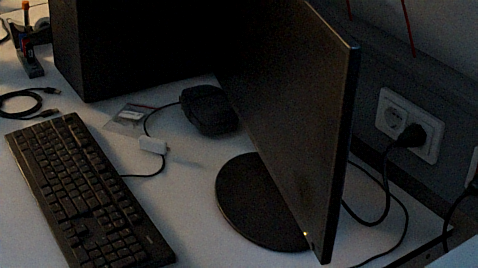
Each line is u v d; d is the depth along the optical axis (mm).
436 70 1110
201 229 1097
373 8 1237
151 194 1165
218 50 1243
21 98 1407
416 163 1161
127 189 1140
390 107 1169
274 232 1084
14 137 1260
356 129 1268
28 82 1463
